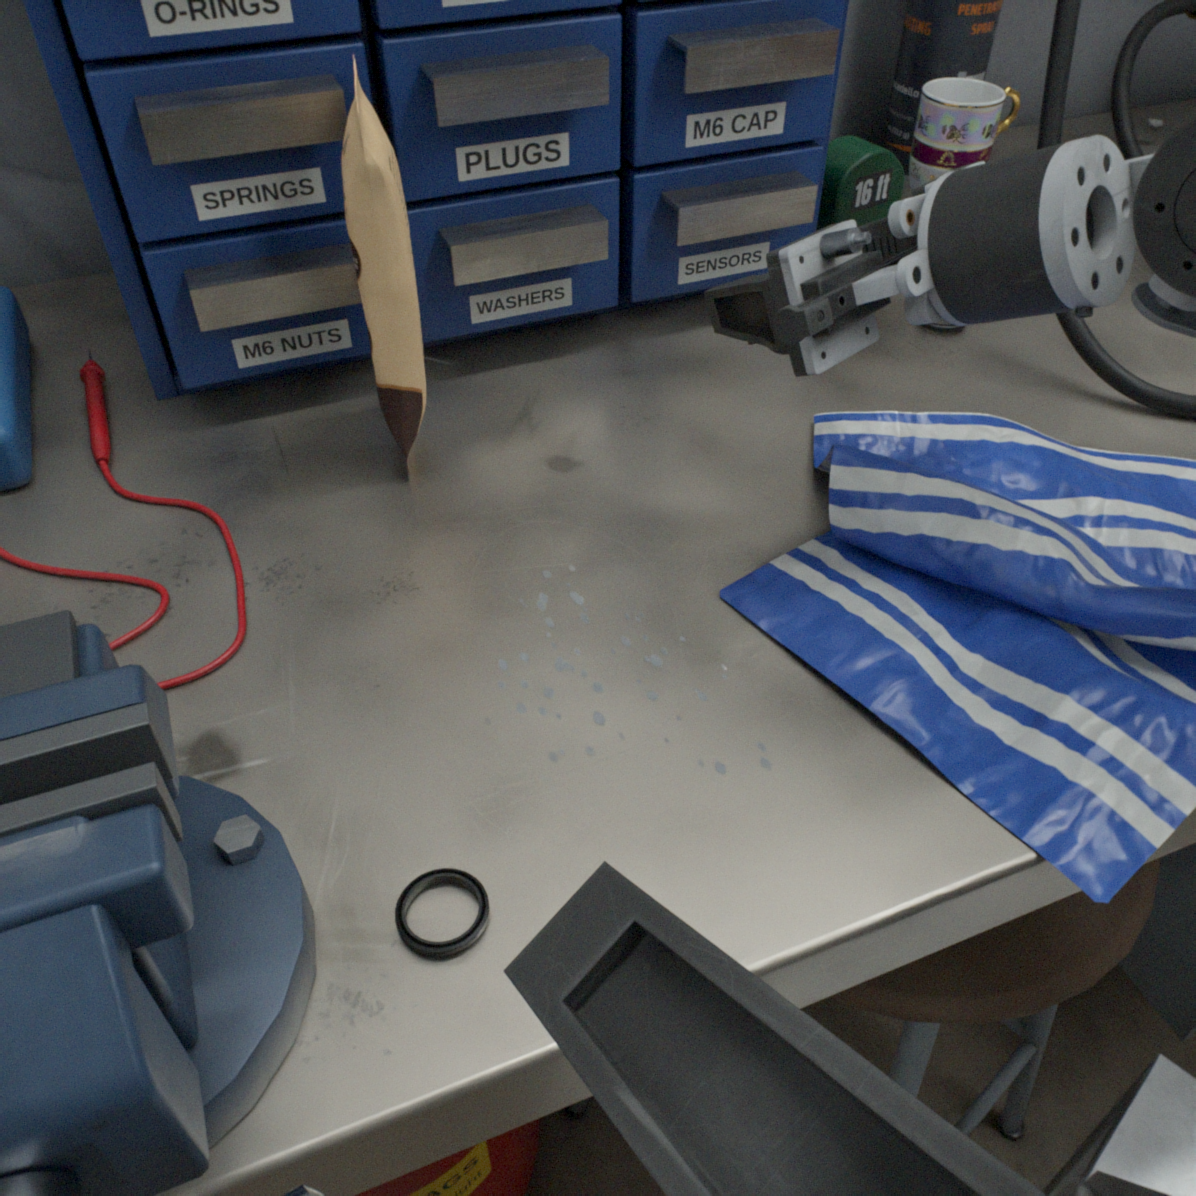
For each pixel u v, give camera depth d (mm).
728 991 113
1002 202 353
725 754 402
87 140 489
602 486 527
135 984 230
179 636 448
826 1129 110
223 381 570
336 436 558
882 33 811
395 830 376
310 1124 302
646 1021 122
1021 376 605
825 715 416
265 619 456
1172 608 410
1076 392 593
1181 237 323
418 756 401
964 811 383
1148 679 425
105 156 518
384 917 351
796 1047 107
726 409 579
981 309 378
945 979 632
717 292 430
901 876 363
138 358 617
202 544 492
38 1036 216
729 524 505
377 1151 312
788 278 370
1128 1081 1198
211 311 519
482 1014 326
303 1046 319
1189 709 387
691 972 124
